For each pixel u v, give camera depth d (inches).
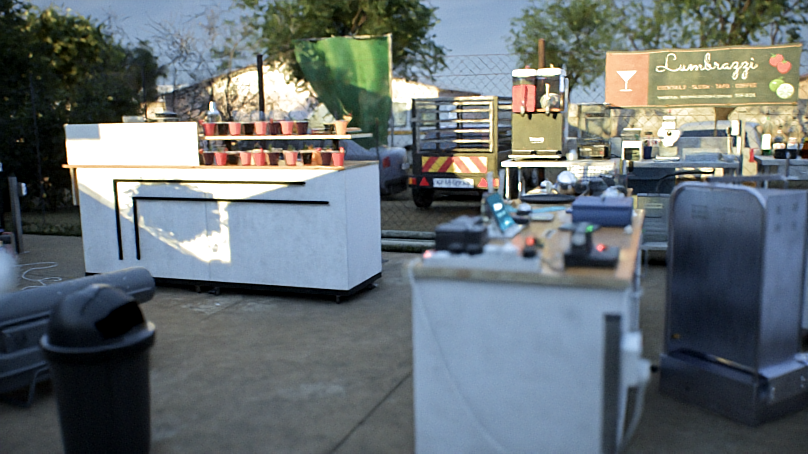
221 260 201.71
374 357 149.51
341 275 189.95
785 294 114.86
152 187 205.65
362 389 132.16
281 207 192.77
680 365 124.06
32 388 125.58
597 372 89.13
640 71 241.52
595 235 115.66
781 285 113.94
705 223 118.53
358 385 134.16
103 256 215.42
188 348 157.63
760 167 229.62
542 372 91.47
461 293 93.44
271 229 194.83
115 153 210.34
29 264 253.29
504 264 90.69
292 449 108.84
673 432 112.18
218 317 181.71
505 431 94.37
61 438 114.10
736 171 226.75
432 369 96.47
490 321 92.72
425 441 98.48
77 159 215.31
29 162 400.78
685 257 122.52
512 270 90.47
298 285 194.74
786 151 211.51
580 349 89.39
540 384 91.80
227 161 211.44
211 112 204.78
